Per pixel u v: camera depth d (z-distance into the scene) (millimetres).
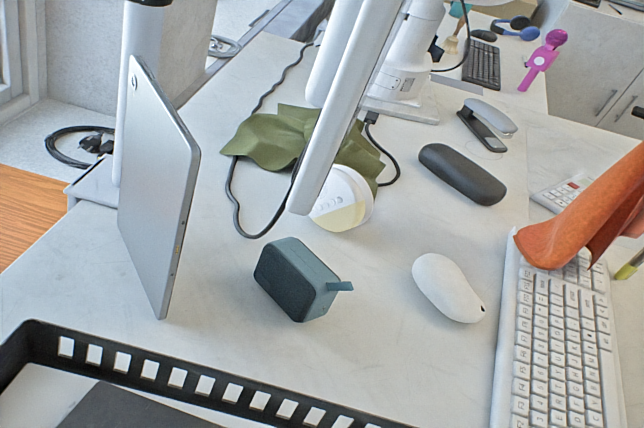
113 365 548
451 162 957
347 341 665
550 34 2035
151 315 631
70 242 685
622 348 762
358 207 748
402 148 1029
